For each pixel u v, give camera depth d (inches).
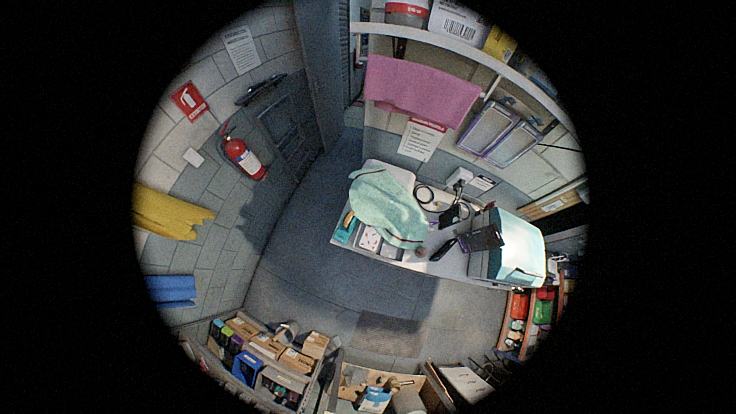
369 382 28.95
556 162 9.13
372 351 40.50
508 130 9.84
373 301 49.66
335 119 69.32
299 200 66.28
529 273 11.54
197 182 21.42
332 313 47.09
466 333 41.53
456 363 35.20
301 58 33.32
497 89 8.04
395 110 11.07
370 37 8.52
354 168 74.71
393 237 22.09
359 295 50.56
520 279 13.17
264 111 31.29
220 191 28.92
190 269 21.48
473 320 43.91
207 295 26.64
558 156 8.39
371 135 21.73
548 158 9.71
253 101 27.75
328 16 23.81
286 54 27.33
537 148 10.00
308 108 52.68
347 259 56.32
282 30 20.15
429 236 23.59
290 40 24.71
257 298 46.67
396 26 4.24
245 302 45.07
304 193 67.89
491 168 17.19
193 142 17.40
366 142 23.57
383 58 6.76
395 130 19.25
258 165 34.20
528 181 14.67
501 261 14.11
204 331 22.68
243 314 39.79
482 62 4.15
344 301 49.36
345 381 28.68
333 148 80.58
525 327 28.23
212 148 22.66
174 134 12.62
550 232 24.16
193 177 20.04
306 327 43.82
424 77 7.09
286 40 23.65
